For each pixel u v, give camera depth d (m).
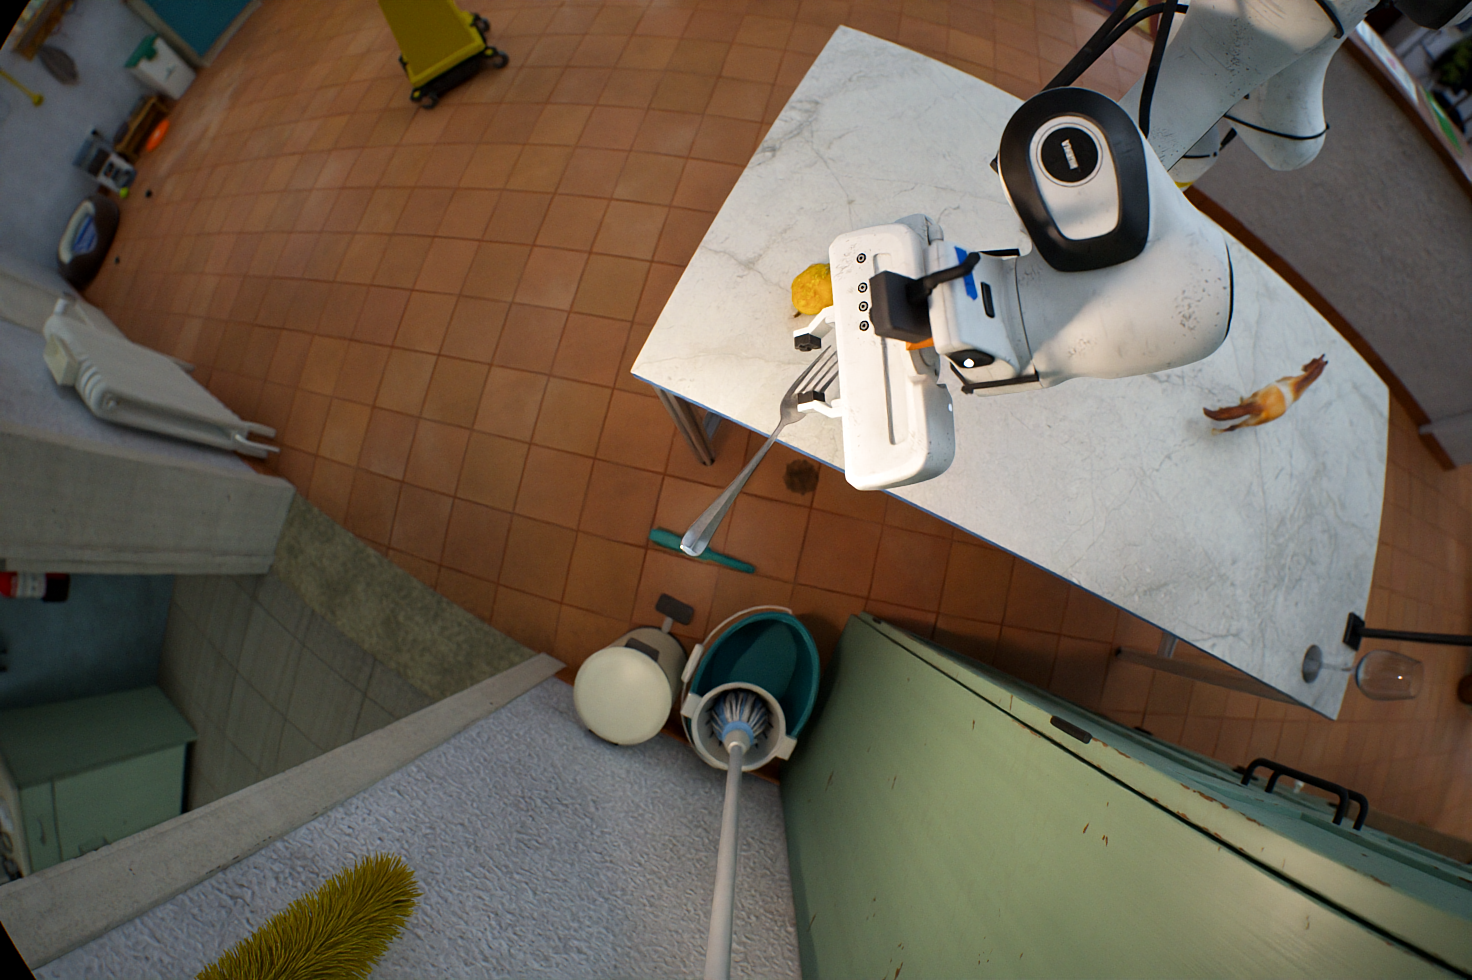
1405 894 0.078
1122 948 0.208
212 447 1.251
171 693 1.328
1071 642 1.387
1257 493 0.661
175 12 1.273
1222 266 0.213
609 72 1.605
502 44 1.637
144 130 1.627
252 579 1.391
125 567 0.817
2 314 0.636
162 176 1.627
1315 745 1.324
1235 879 0.169
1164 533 0.654
